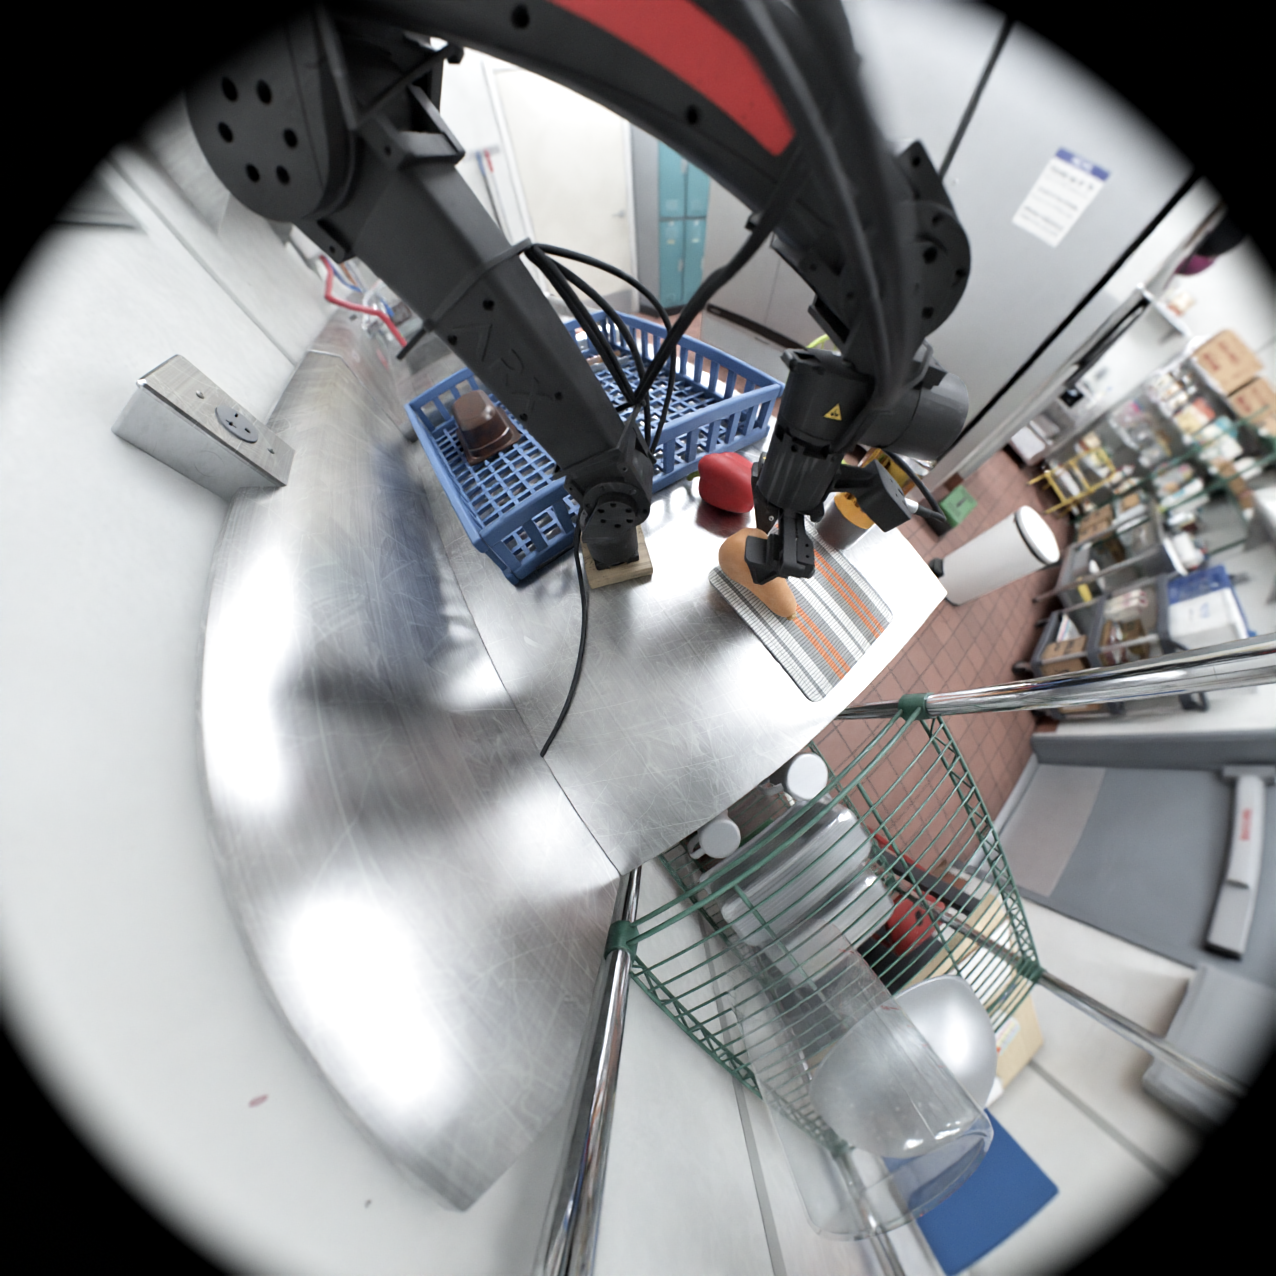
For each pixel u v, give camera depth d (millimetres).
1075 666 705
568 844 225
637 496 208
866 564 335
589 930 161
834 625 315
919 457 127
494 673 314
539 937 122
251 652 75
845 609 319
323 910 55
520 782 225
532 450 387
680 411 395
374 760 106
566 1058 70
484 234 51
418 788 123
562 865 195
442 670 212
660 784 288
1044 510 1374
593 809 285
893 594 324
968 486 1408
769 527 290
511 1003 78
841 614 318
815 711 297
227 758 54
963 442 785
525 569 334
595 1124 55
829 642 311
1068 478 1157
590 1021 137
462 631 291
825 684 300
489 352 96
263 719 70
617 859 272
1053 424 1013
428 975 63
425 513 358
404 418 483
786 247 57
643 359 442
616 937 210
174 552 52
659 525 356
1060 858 526
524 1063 58
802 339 1079
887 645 309
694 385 411
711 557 343
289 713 79
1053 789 760
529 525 282
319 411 161
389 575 197
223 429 63
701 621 325
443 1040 50
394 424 400
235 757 56
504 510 366
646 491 209
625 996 148
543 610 336
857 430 116
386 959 58
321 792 76
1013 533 721
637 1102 94
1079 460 1061
